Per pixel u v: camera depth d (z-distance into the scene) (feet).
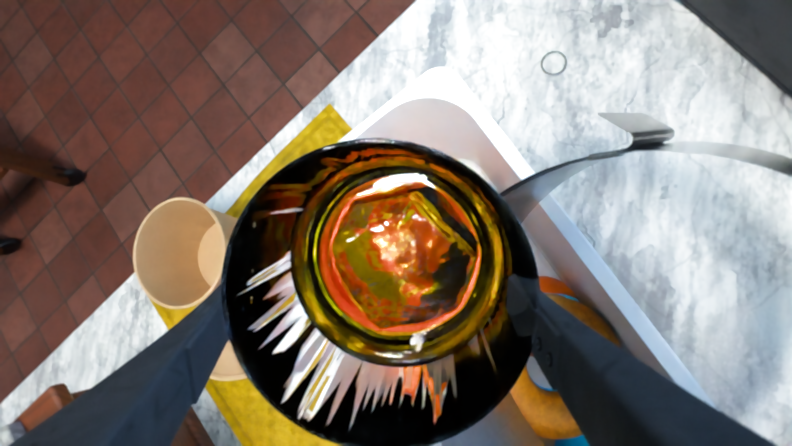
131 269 5.591
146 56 5.800
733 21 1.233
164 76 5.687
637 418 0.276
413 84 1.095
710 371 1.271
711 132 1.317
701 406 0.283
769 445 0.249
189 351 0.372
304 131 1.661
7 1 6.588
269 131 5.216
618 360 0.336
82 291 5.775
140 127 5.725
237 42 5.434
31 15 6.423
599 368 0.327
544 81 1.457
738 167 1.291
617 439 0.295
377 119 1.111
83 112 6.007
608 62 1.409
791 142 1.261
